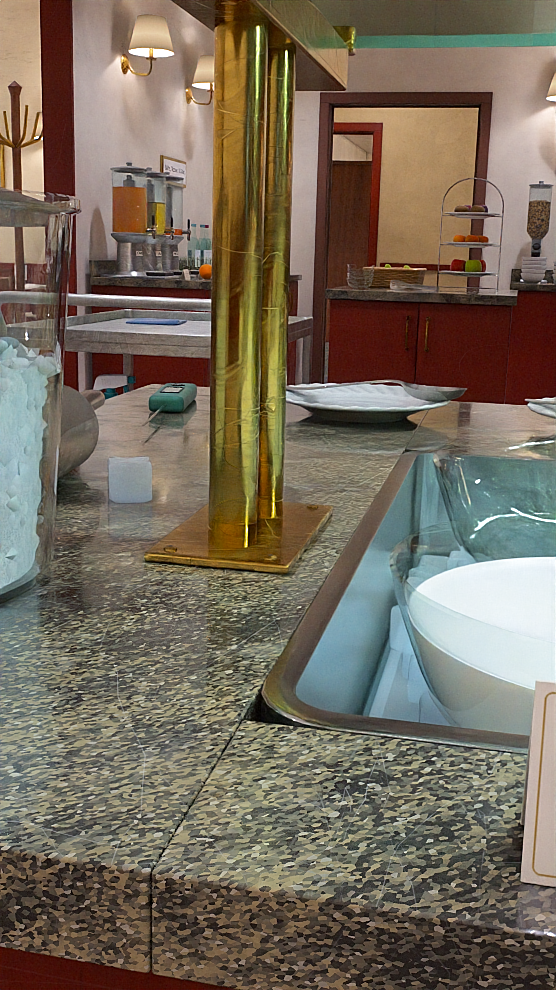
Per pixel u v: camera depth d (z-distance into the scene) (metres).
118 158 5.461
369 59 6.870
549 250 6.882
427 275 8.664
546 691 0.259
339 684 0.478
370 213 8.653
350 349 4.468
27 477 0.459
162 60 5.994
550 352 6.413
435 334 4.376
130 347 2.272
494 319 4.311
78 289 5.090
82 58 4.933
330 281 12.330
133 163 5.674
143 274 5.229
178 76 6.285
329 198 7.173
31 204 0.419
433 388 0.983
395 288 4.595
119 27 5.341
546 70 6.653
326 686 0.440
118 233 5.135
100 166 5.239
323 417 0.966
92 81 5.065
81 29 4.898
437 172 8.472
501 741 0.331
